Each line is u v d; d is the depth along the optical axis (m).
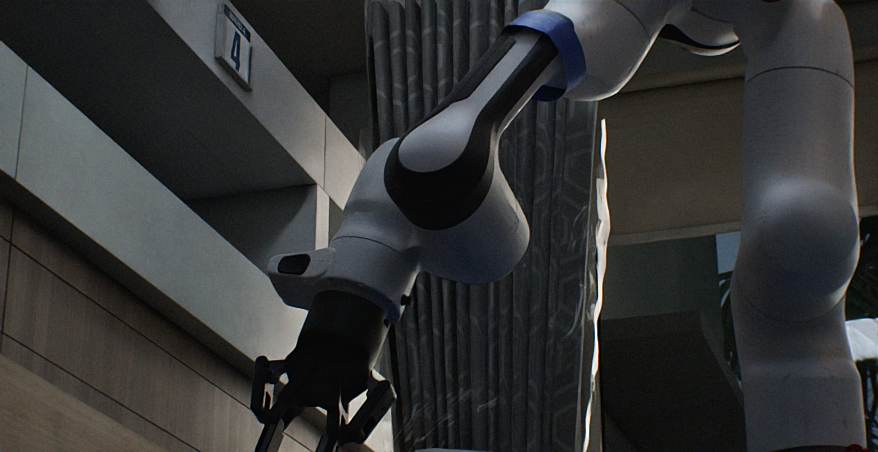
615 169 4.366
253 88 2.876
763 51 1.726
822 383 1.570
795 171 1.621
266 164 3.043
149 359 2.472
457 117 1.573
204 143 2.962
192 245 2.566
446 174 1.534
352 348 1.590
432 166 1.537
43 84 2.184
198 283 2.570
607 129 4.416
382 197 1.648
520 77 1.600
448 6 3.112
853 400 1.579
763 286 1.604
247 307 2.739
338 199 3.217
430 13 3.105
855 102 4.241
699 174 4.293
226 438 2.695
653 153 4.351
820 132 1.666
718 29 1.783
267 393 1.603
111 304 2.380
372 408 1.558
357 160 3.350
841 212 1.563
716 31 1.788
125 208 2.367
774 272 1.574
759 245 1.573
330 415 1.562
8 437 1.839
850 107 1.708
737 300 1.687
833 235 1.552
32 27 2.583
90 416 2.024
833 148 1.662
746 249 1.604
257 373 1.603
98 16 2.553
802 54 1.702
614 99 4.445
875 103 4.225
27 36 2.609
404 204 1.555
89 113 2.854
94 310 2.329
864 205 4.134
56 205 2.180
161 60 2.683
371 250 1.619
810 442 1.548
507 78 1.599
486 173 1.548
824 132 1.668
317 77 4.777
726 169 4.276
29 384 1.898
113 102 2.818
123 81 2.750
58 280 2.243
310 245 3.078
